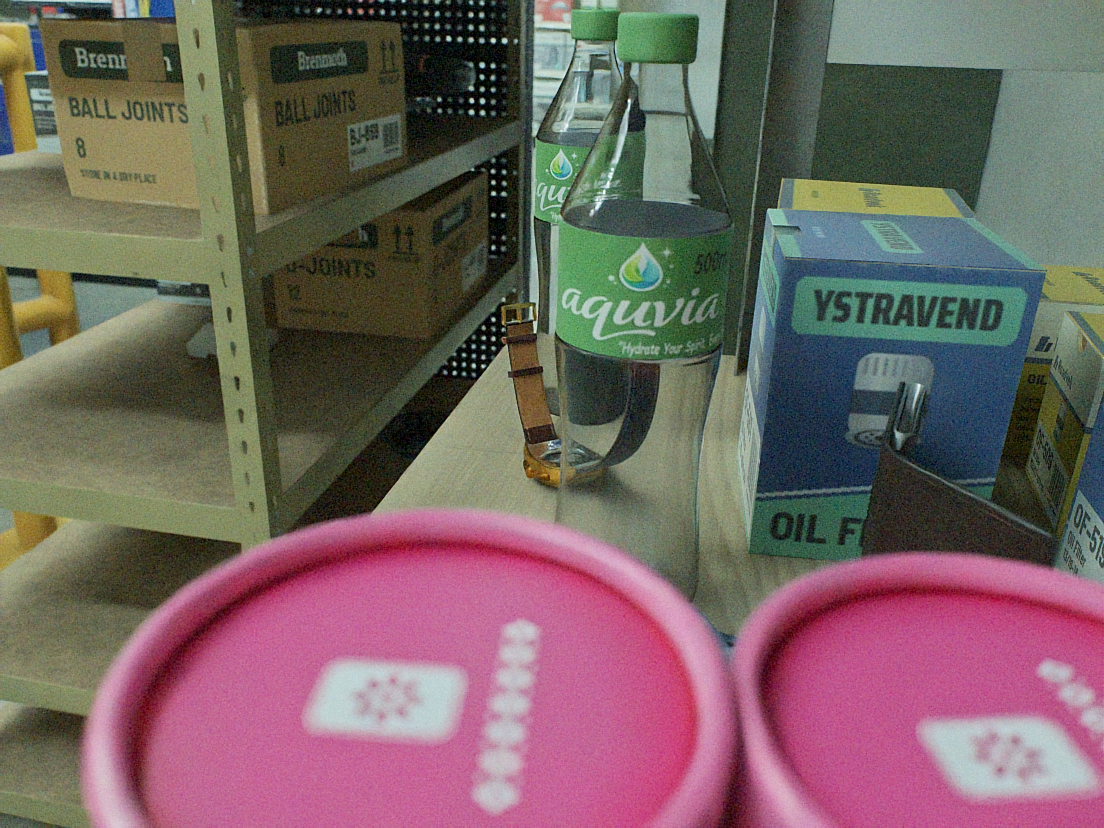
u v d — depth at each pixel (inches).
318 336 64.33
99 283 159.44
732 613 16.56
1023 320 15.96
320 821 4.34
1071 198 35.77
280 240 40.59
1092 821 4.56
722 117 51.53
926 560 6.32
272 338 62.13
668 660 5.42
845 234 17.75
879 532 13.80
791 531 18.07
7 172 50.50
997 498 20.75
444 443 22.65
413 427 79.24
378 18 82.11
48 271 97.64
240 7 70.02
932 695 5.37
